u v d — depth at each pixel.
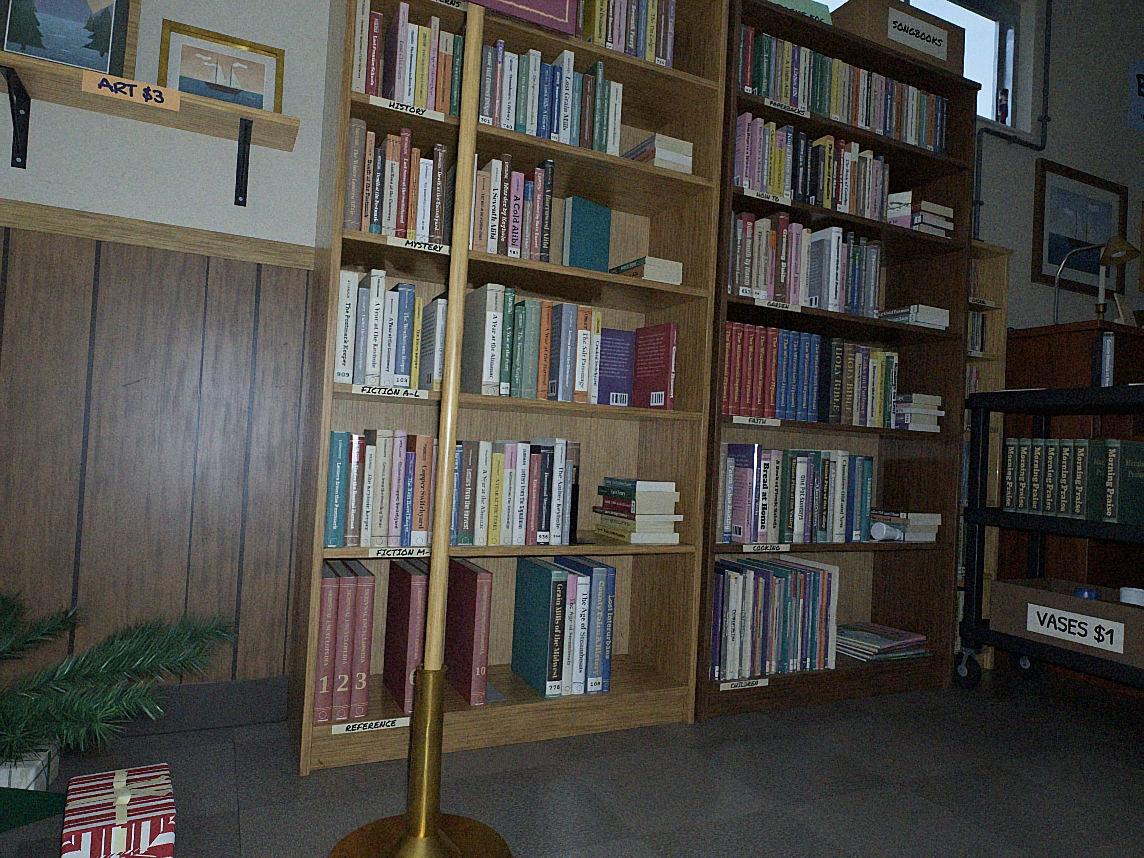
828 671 1.981
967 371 2.384
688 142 1.843
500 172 1.595
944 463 2.233
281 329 1.670
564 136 1.656
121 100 1.457
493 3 1.097
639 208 2.001
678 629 1.839
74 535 1.503
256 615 1.649
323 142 1.661
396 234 1.508
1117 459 1.933
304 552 1.538
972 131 2.215
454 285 1.103
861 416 2.065
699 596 1.797
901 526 2.181
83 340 1.508
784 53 1.933
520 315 1.616
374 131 1.589
